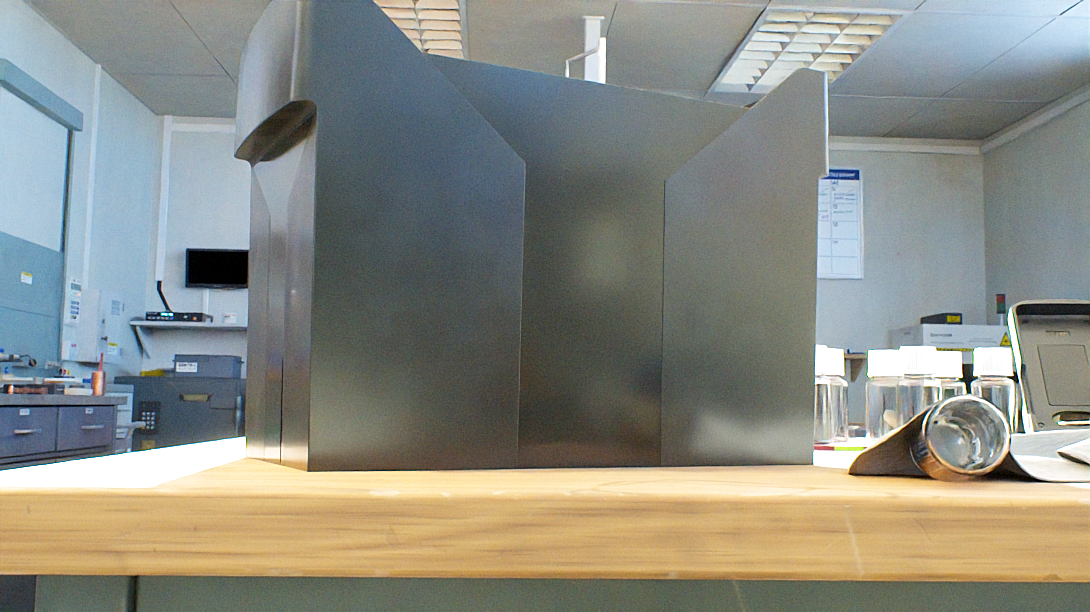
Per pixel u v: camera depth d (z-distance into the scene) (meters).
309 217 0.558
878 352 1.019
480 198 0.593
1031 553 0.450
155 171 6.135
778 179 0.688
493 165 0.598
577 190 0.622
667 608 0.486
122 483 0.451
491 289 0.592
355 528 0.436
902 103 5.693
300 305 0.567
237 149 0.666
